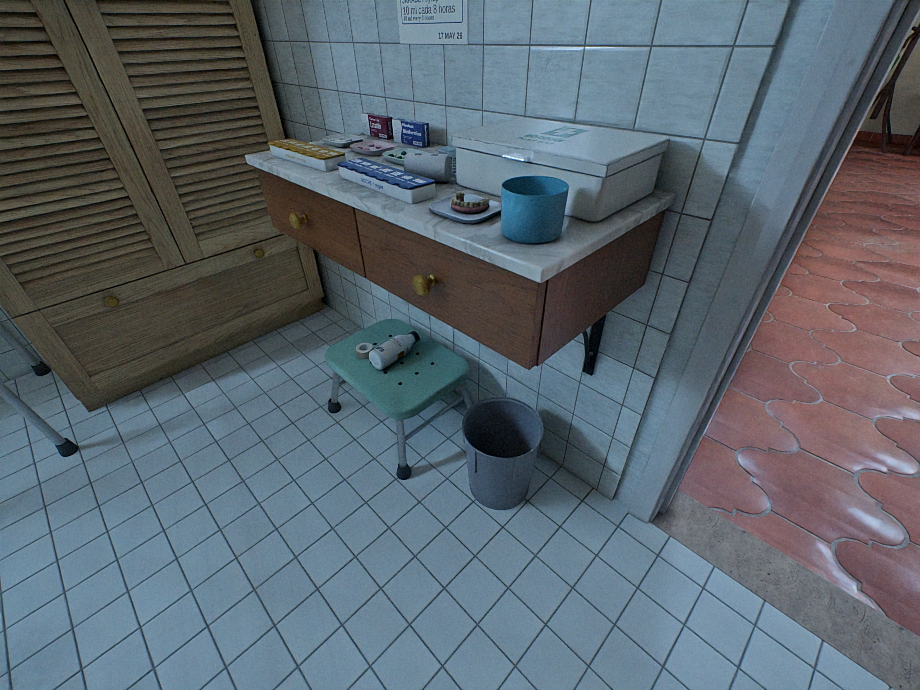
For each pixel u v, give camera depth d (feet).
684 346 2.632
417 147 3.198
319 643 2.914
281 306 5.699
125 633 2.999
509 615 3.019
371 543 3.467
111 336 4.490
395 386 3.794
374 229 2.376
